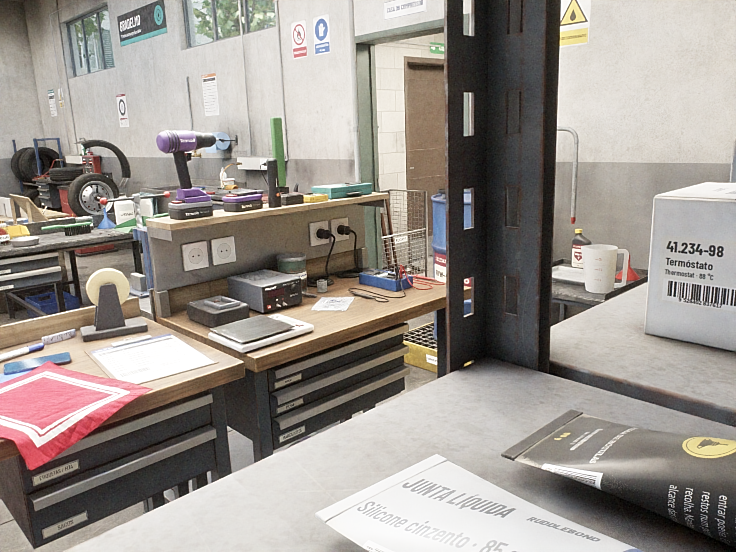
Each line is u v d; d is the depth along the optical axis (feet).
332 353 5.632
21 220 15.556
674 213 1.189
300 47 17.170
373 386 6.079
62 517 4.234
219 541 0.678
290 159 18.485
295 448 0.871
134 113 25.696
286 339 5.330
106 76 27.043
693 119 10.240
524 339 1.128
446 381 1.079
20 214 17.564
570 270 11.145
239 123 20.117
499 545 0.532
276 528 0.696
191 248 6.229
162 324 6.122
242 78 19.510
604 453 0.712
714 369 1.084
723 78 9.809
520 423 0.917
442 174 22.630
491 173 1.112
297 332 5.353
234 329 5.307
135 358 4.979
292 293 6.269
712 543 0.643
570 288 10.060
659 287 1.237
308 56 17.003
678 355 1.154
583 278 10.640
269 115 18.837
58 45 30.517
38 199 31.643
